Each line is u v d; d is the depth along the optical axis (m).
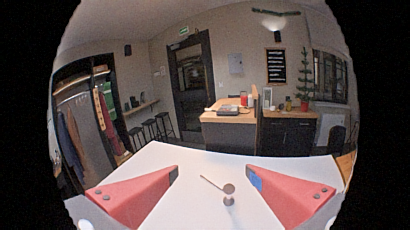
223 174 0.677
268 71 1.601
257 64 1.659
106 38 1.368
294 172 0.513
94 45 1.177
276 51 1.433
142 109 2.518
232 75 1.907
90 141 1.283
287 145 1.439
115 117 1.580
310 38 1.001
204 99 2.289
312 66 1.176
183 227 0.399
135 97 2.309
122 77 1.940
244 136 0.821
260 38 1.493
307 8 0.792
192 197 0.554
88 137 1.247
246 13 1.437
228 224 0.388
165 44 2.276
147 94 2.647
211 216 0.440
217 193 0.557
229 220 0.405
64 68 0.474
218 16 1.650
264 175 0.071
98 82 1.416
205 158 0.853
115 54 1.690
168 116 2.682
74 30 0.433
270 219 0.344
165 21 1.805
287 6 1.041
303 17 0.954
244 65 1.762
